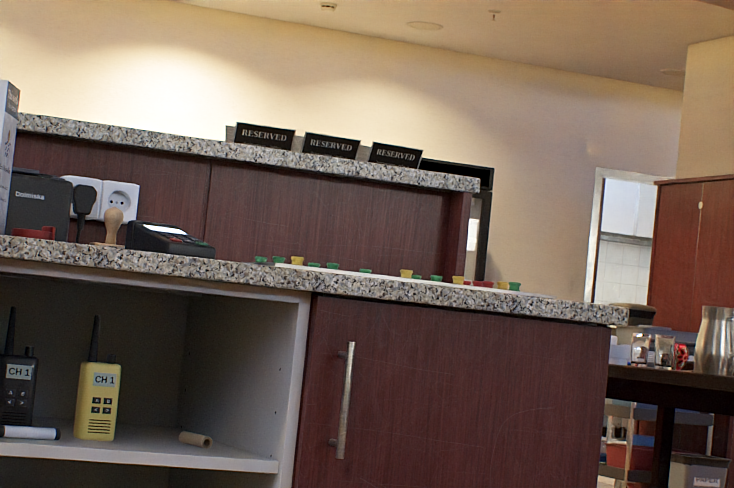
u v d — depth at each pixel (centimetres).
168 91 1051.8
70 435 250.8
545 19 990.0
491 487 252.1
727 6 811.8
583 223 1166.3
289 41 1083.2
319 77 1091.1
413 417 247.2
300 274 238.4
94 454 232.0
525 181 1149.0
